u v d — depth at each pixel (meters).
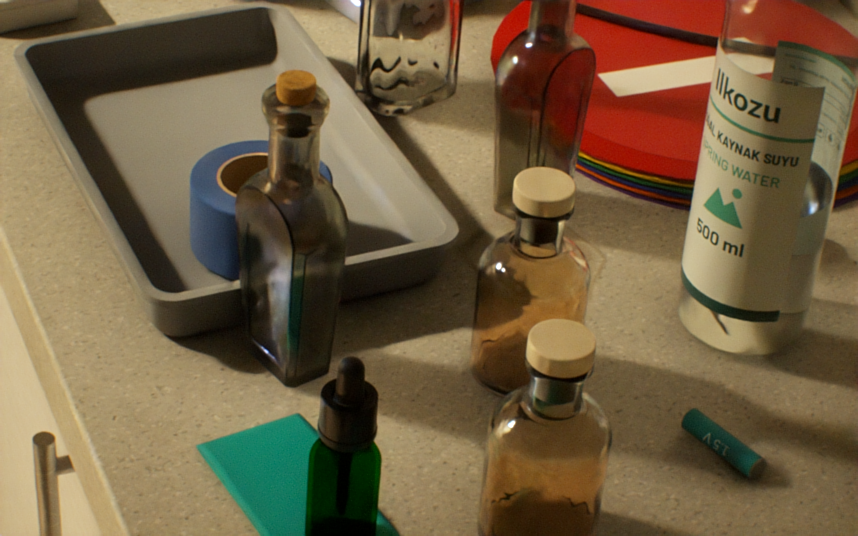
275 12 1.126
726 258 0.915
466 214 1.028
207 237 0.958
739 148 0.883
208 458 0.860
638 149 1.054
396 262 0.953
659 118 1.081
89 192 0.969
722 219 0.907
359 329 0.946
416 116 1.101
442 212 0.975
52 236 0.989
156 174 1.034
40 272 0.965
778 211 0.893
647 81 1.112
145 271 0.966
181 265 0.972
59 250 0.980
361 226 1.008
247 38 1.134
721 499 0.865
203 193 0.953
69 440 0.907
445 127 1.094
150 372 0.910
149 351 0.922
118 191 1.019
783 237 0.901
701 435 0.889
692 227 0.931
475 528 0.842
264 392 0.904
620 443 0.892
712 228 0.914
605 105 1.088
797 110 0.862
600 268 0.996
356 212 1.018
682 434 0.899
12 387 1.315
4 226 0.994
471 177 1.056
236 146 0.988
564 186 0.868
